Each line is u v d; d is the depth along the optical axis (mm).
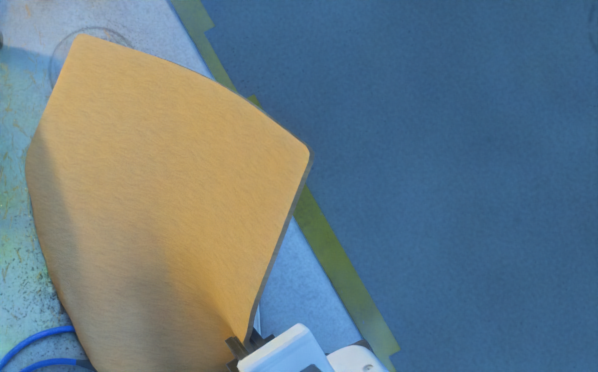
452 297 1736
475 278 1741
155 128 793
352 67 1795
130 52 810
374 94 1788
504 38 1802
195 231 774
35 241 845
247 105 743
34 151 832
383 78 1792
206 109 767
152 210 795
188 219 778
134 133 801
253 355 586
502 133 1777
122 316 803
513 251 1747
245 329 733
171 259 796
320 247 1749
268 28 1806
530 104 1784
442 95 1787
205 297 790
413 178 1766
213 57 1798
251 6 1812
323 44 1801
